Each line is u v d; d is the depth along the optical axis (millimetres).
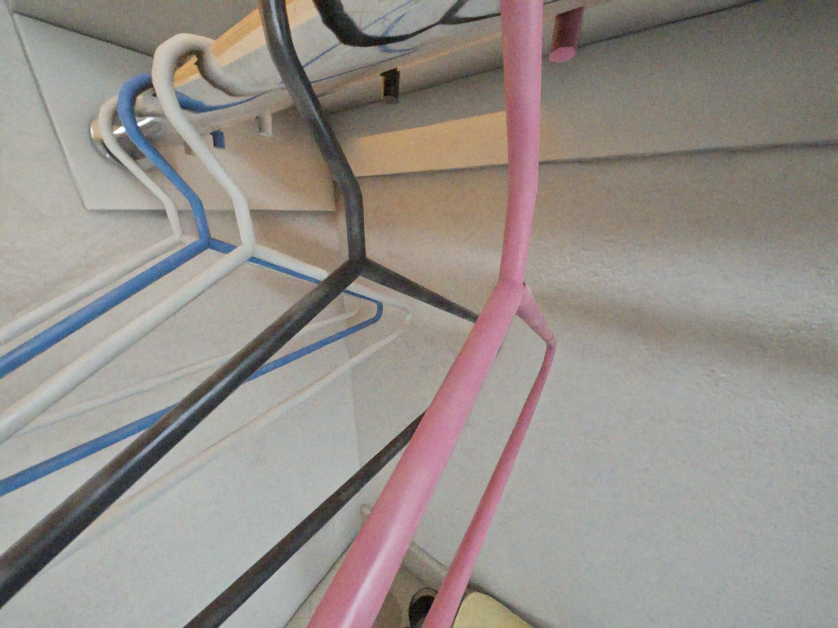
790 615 287
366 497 762
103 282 211
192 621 102
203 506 409
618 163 262
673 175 243
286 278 445
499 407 422
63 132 224
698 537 317
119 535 330
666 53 211
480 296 385
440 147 334
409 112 343
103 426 299
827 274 210
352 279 119
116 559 332
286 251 435
